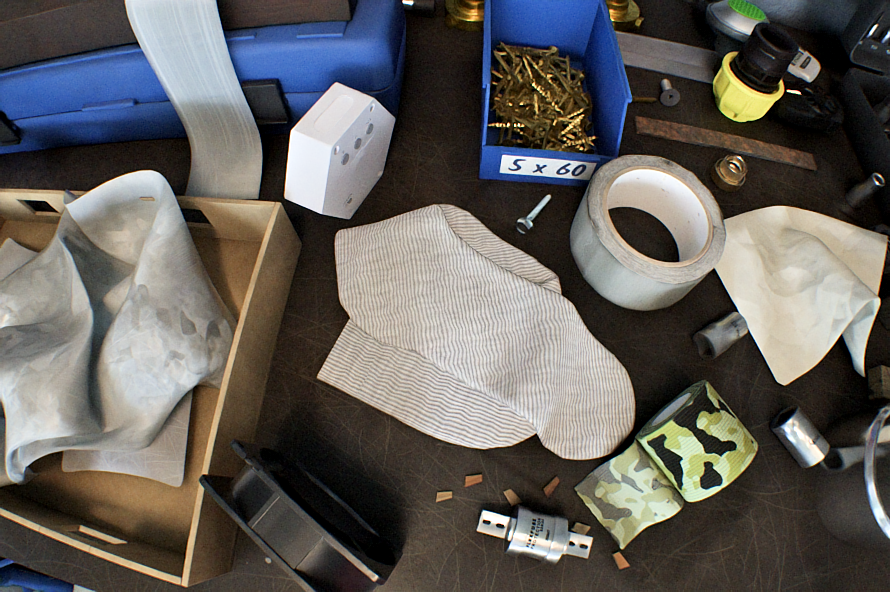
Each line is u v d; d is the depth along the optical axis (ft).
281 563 0.551
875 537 0.683
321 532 0.571
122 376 0.755
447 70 1.362
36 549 0.769
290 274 1.040
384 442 0.912
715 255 0.920
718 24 1.305
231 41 0.966
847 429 0.820
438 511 0.856
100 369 0.776
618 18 1.447
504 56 1.342
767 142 1.282
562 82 1.246
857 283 0.860
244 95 1.043
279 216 0.937
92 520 0.799
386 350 0.976
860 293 0.840
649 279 0.897
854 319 0.906
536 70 1.288
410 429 0.924
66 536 0.641
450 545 0.829
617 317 1.029
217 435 0.742
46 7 0.850
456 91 1.321
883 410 0.755
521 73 1.291
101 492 0.826
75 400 0.868
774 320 1.014
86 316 0.797
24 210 1.051
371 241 1.033
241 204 0.935
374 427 0.924
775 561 0.791
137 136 1.210
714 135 1.263
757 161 1.244
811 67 1.436
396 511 0.855
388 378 0.951
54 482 0.825
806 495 0.847
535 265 1.043
